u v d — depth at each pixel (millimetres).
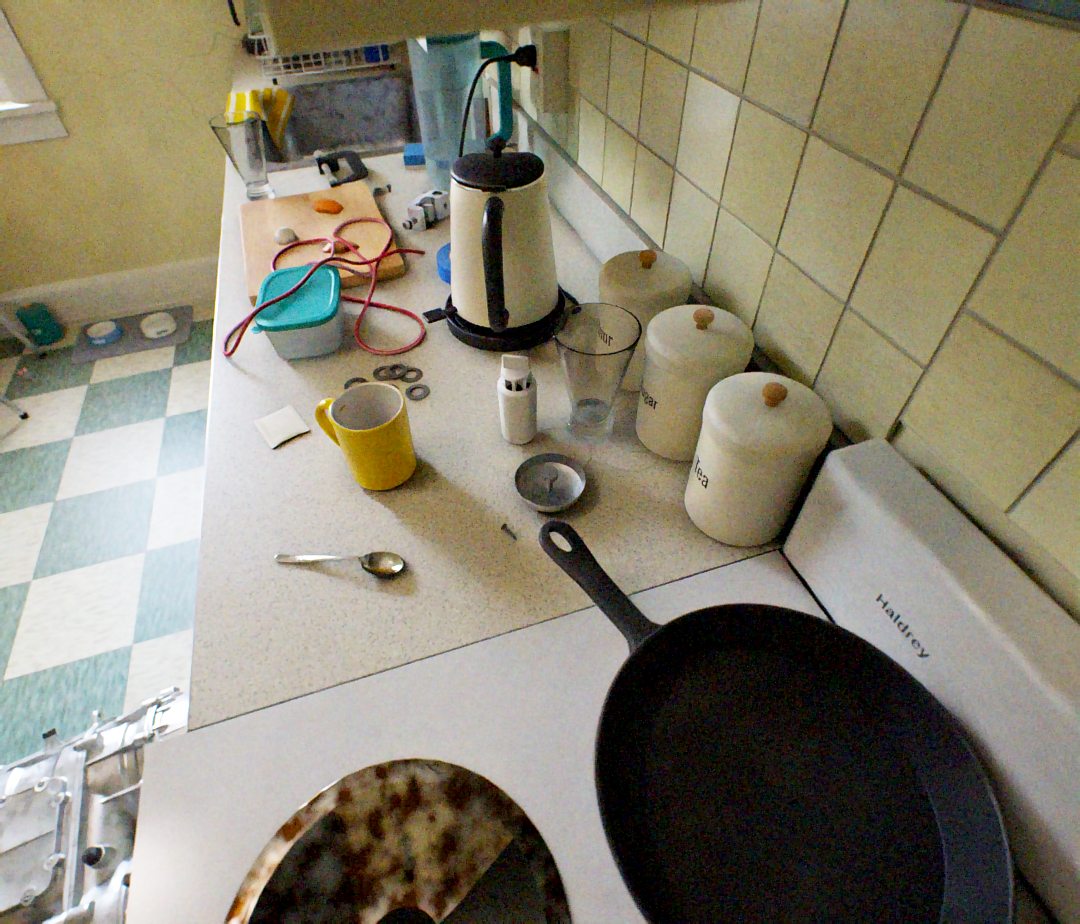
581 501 658
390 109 1828
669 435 670
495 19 224
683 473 681
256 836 449
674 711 474
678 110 706
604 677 522
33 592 1678
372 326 902
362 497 673
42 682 1498
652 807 429
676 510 645
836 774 439
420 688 521
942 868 398
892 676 451
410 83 1733
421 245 1070
